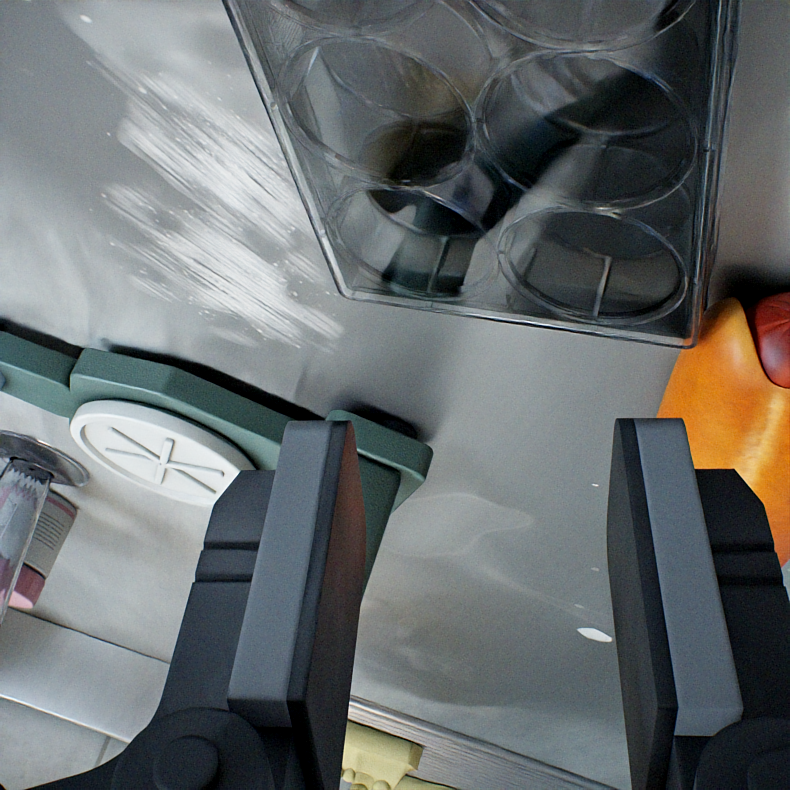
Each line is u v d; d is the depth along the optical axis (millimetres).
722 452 252
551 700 637
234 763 83
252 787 81
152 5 225
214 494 409
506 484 384
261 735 90
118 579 703
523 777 627
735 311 232
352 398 361
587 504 378
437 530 446
